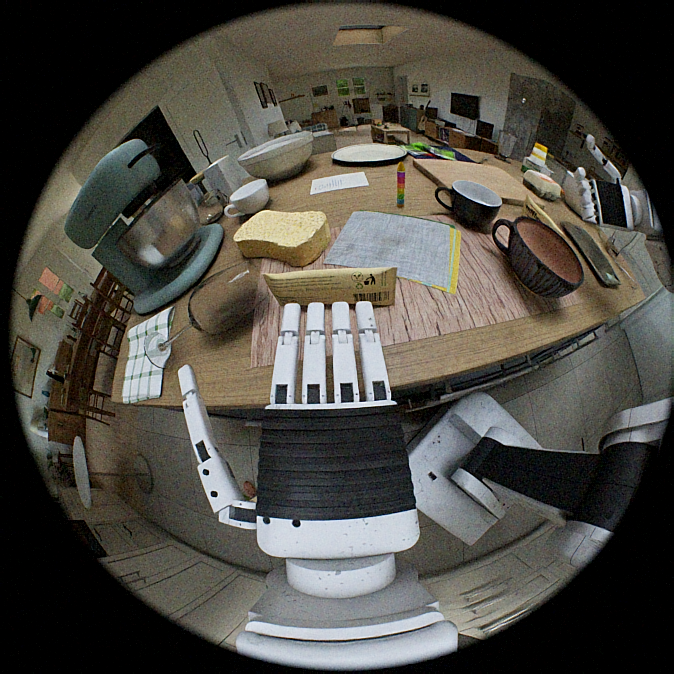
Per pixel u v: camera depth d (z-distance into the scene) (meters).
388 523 0.062
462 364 0.209
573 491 0.092
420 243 0.289
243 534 0.770
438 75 1.537
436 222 0.308
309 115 4.336
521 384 0.927
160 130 1.347
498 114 1.239
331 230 0.336
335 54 1.342
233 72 0.591
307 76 2.790
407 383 0.212
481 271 0.255
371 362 0.132
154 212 0.199
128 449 1.079
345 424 0.094
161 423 1.170
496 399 0.934
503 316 0.221
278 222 0.303
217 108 0.744
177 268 0.339
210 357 0.266
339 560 0.050
